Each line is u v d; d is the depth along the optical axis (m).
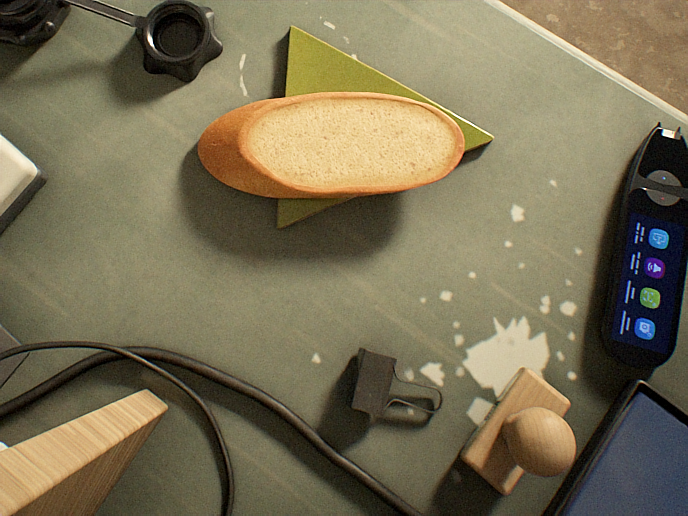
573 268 0.497
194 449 0.480
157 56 0.528
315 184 0.491
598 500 0.450
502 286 0.496
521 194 0.511
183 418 0.485
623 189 0.509
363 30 0.546
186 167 0.526
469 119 0.526
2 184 0.478
